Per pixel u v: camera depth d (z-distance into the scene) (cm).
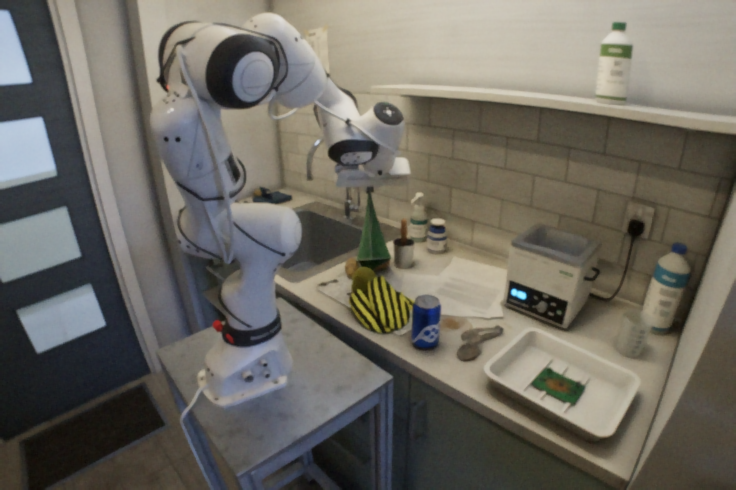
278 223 71.1
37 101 138.4
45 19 131.8
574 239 101.6
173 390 98.0
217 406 79.3
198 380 85.2
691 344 56.6
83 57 142.6
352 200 167.0
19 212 145.0
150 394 196.6
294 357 94.0
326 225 175.4
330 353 95.2
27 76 134.5
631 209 96.1
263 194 193.6
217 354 82.1
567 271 90.1
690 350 54.8
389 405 90.3
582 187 106.0
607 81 79.8
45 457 154.7
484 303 109.0
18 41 129.3
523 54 105.4
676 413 46.4
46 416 173.1
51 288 162.6
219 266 157.9
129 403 189.6
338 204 187.2
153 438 170.8
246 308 78.2
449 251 139.5
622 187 97.5
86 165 159.4
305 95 66.5
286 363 88.2
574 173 106.4
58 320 169.6
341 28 150.8
